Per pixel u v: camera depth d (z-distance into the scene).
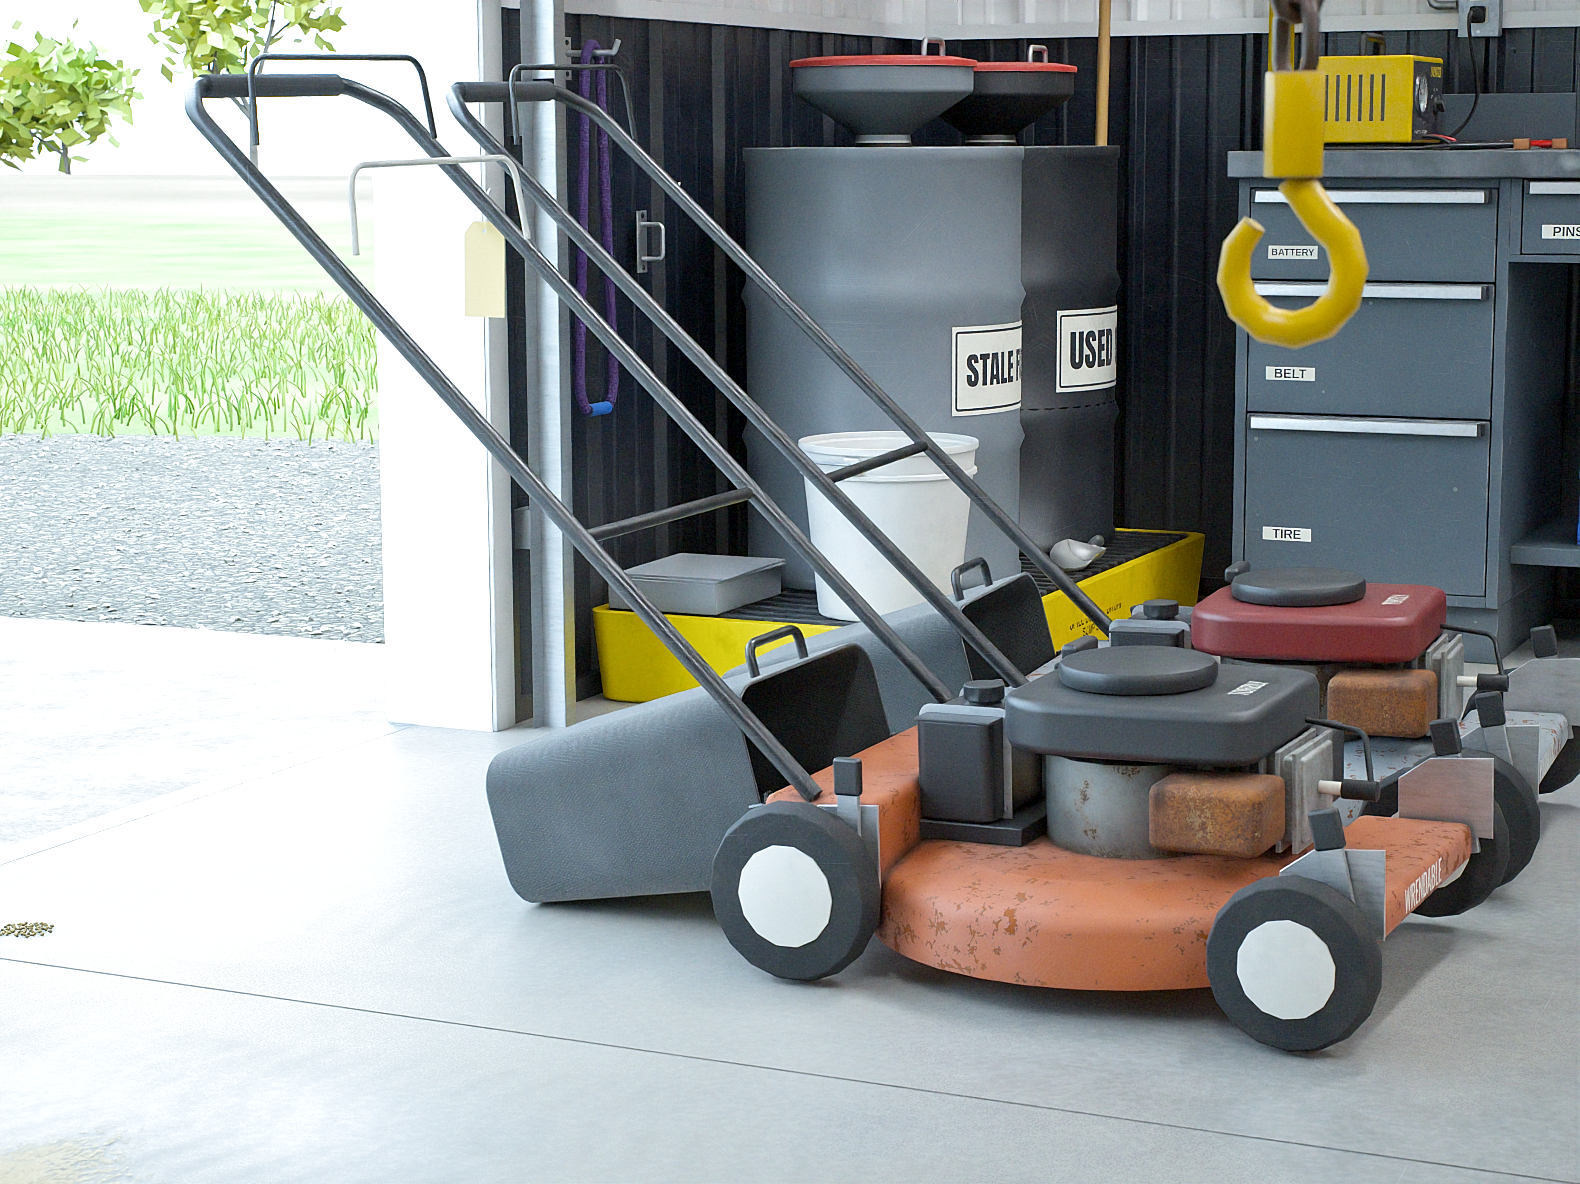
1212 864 3.014
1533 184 4.718
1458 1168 2.507
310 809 3.885
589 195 4.589
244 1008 2.990
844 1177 2.493
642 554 4.843
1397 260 4.856
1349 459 4.939
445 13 4.251
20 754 4.262
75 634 5.309
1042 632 4.005
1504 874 3.368
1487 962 3.134
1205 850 2.928
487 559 4.353
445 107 4.273
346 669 4.935
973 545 4.771
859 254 4.653
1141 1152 2.551
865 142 4.814
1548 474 5.213
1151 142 5.612
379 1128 2.623
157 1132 2.615
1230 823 2.910
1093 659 3.113
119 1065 2.807
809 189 4.669
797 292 4.704
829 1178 2.490
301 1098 2.707
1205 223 5.588
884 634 3.460
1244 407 5.004
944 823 3.147
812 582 4.761
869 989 3.046
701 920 3.320
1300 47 5.463
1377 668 3.572
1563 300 5.242
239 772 4.114
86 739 4.367
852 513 3.675
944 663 3.708
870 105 4.729
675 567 4.658
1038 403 5.146
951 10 5.725
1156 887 2.944
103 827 3.786
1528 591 5.130
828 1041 2.870
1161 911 2.901
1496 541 4.853
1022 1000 3.004
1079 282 5.146
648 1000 3.011
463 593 4.380
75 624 5.426
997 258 4.738
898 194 4.635
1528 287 4.942
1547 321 5.116
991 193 4.709
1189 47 5.553
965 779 3.127
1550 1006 2.974
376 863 3.591
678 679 4.563
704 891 3.449
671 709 3.228
